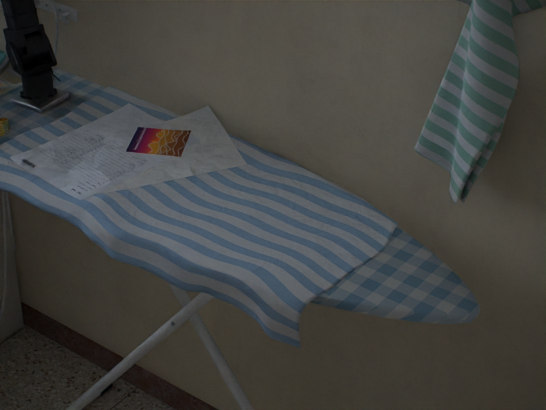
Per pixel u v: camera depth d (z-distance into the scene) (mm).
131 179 2142
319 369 2511
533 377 2151
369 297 1866
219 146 2238
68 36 2518
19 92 2389
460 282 1902
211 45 2268
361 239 1996
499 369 2193
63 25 2512
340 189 2117
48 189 2105
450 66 1913
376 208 2198
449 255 2141
